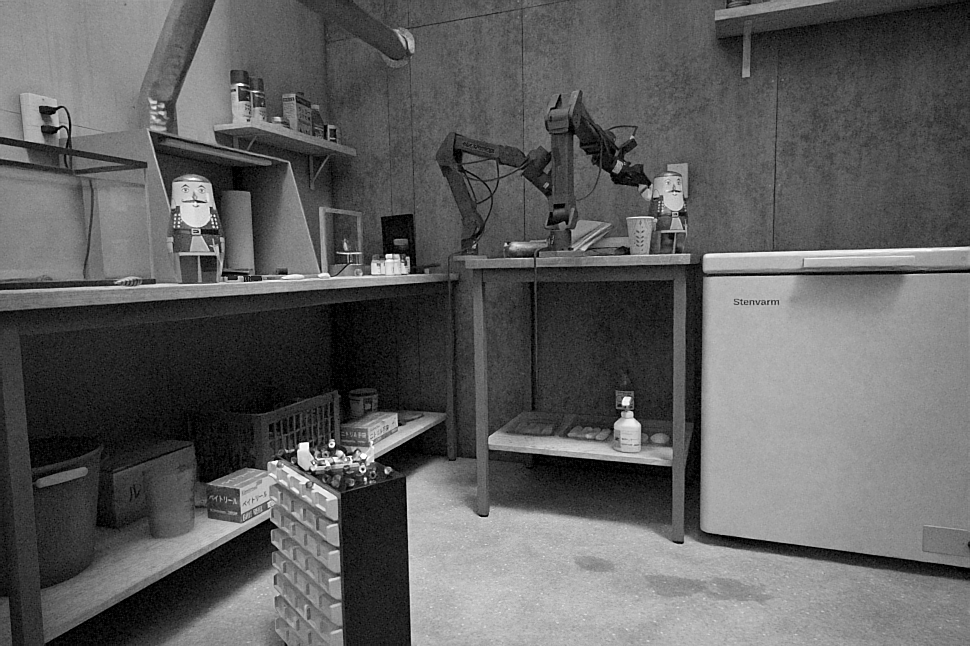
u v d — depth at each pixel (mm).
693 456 2348
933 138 2033
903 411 1638
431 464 2662
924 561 1655
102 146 1615
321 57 2773
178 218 1424
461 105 2593
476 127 2579
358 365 2892
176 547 1456
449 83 2603
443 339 2724
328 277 1900
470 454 2729
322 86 2782
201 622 1509
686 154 2300
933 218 2052
